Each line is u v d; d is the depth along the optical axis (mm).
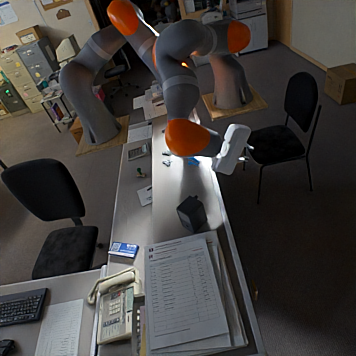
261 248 1901
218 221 880
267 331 1479
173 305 680
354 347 1307
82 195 2866
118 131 1467
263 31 4702
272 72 4127
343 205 1994
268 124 3056
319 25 3606
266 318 1535
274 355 1378
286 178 2356
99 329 977
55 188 1576
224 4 4868
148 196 1531
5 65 4641
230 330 610
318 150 2529
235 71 1280
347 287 1545
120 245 1280
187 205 823
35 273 1612
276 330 1471
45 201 1658
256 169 2537
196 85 876
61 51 4531
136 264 1212
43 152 3890
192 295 689
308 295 1572
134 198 1558
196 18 4993
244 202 2266
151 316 670
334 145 2528
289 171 2412
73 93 1215
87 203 2744
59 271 1581
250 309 639
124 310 969
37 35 4584
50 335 1059
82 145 1472
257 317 1552
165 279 743
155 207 997
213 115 1377
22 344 1055
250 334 601
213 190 993
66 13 4669
